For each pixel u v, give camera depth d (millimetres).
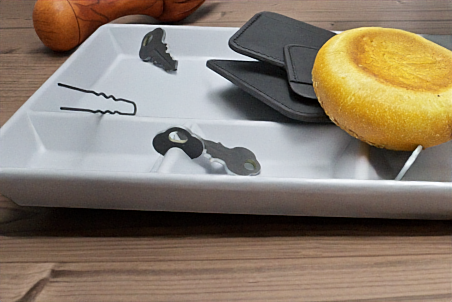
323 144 373
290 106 372
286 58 413
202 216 352
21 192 327
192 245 331
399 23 595
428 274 314
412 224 347
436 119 334
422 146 341
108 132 368
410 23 595
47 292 300
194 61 477
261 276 312
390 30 379
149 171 353
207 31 483
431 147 375
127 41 479
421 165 373
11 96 472
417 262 321
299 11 622
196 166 349
